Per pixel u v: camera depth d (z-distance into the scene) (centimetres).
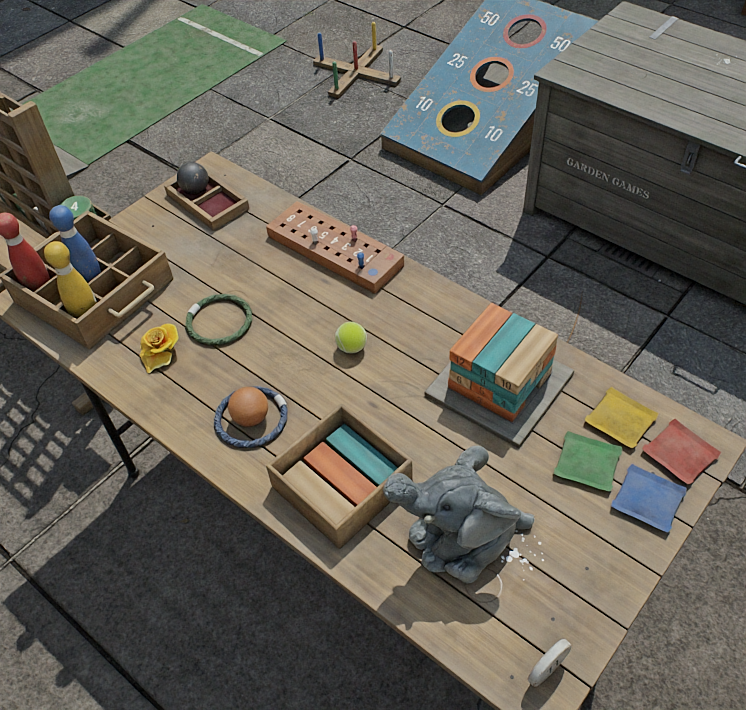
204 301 180.4
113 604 215.8
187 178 198.6
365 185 321.6
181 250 193.1
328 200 316.6
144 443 248.1
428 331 174.5
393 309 178.8
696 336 267.2
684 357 261.8
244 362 170.7
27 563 224.0
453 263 292.4
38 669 205.6
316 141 341.2
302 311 179.4
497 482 150.6
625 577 138.2
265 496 150.4
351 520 140.0
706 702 195.3
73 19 412.9
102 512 233.4
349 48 385.9
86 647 208.9
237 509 232.4
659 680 198.9
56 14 416.7
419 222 306.8
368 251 185.8
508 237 300.7
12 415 256.1
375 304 180.0
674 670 200.3
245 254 191.5
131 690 201.7
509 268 289.9
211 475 153.6
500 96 322.2
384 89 363.9
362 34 393.4
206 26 402.2
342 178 324.9
